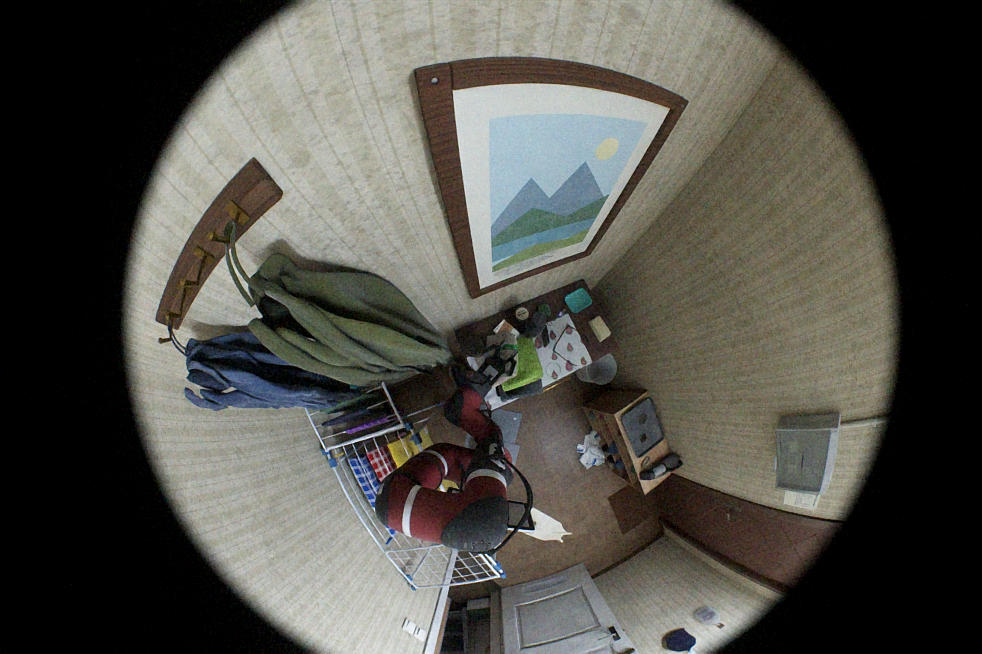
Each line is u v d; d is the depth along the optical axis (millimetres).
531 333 877
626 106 206
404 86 120
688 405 881
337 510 543
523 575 1170
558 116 215
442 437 1558
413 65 100
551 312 1041
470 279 563
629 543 1285
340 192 199
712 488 697
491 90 156
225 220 86
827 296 152
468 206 334
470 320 959
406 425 752
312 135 110
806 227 171
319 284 227
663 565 847
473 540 220
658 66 126
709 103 180
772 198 246
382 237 316
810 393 219
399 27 51
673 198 595
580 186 389
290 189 144
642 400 1181
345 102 101
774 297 351
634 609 494
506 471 447
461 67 112
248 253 156
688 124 253
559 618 577
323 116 100
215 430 185
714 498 690
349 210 232
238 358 203
